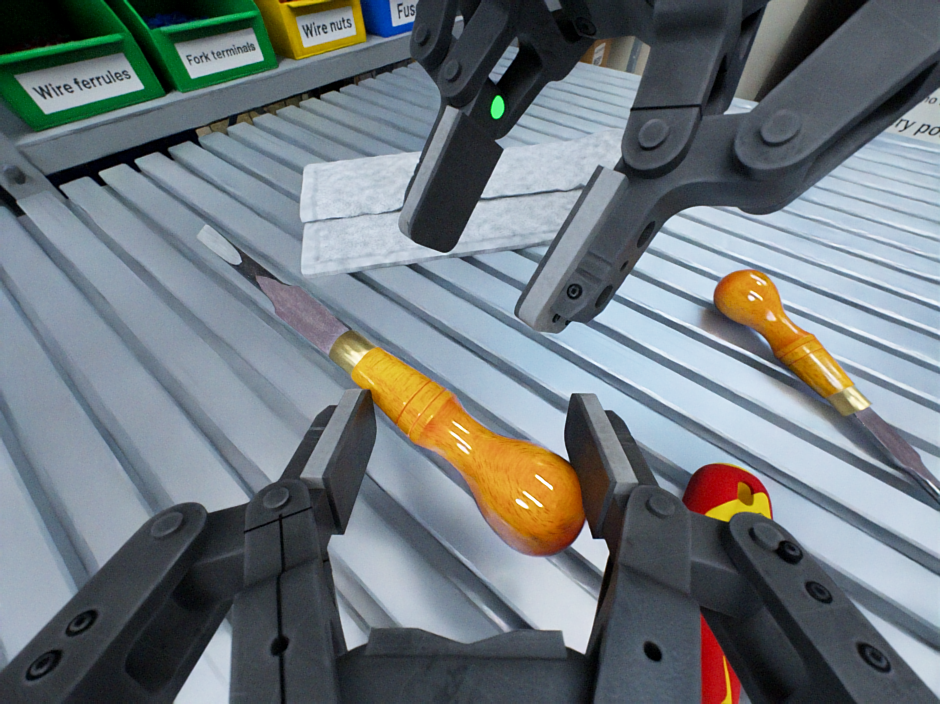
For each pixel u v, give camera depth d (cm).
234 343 21.9
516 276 25.8
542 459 10.6
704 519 7.9
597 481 9.1
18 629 13.6
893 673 5.2
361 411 10.6
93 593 6.0
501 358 21.6
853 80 5.3
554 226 28.8
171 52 42.8
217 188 34.8
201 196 31.8
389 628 5.8
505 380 20.5
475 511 16.3
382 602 14.2
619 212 7.6
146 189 32.4
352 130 40.2
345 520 9.4
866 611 14.2
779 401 19.8
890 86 5.1
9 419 20.1
